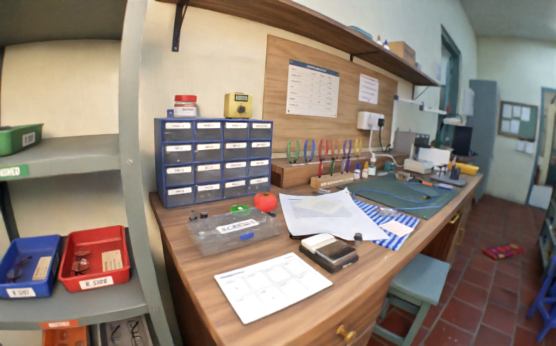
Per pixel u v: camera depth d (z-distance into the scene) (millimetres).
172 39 593
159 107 622
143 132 609
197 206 584
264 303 279
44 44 376
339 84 1035
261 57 786
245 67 759
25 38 305
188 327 541
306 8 629
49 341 338
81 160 261
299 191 763
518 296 1013
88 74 479
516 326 774
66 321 256
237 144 633
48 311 251
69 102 463
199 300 276
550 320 549
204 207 582
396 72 1283
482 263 1507
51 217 473
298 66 873
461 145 1664
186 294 452
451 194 782
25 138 281
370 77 1174
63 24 318
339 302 289
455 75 2597
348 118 1121
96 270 401
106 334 474
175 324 780
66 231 506
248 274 337
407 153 1376
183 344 818
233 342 217
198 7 605
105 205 574
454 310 1074
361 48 935
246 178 679
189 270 335
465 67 2687
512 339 700
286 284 320
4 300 206
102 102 520
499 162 3275
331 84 1002
